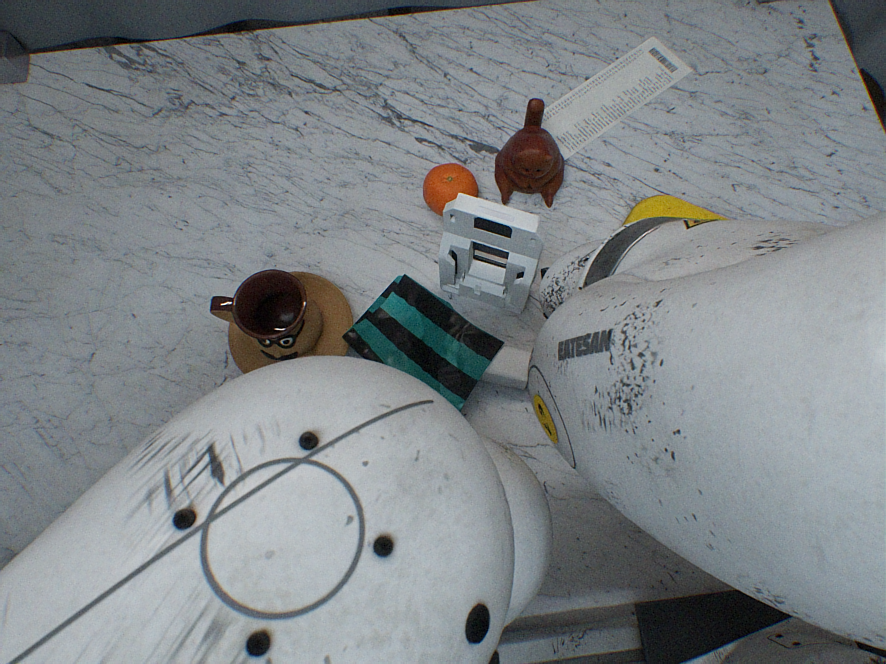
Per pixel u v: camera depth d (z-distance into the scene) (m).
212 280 0.561
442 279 0.531
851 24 0.645
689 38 0.646
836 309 0.095
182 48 0.650
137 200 0.590
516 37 0.649
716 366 0.109
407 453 0.097
